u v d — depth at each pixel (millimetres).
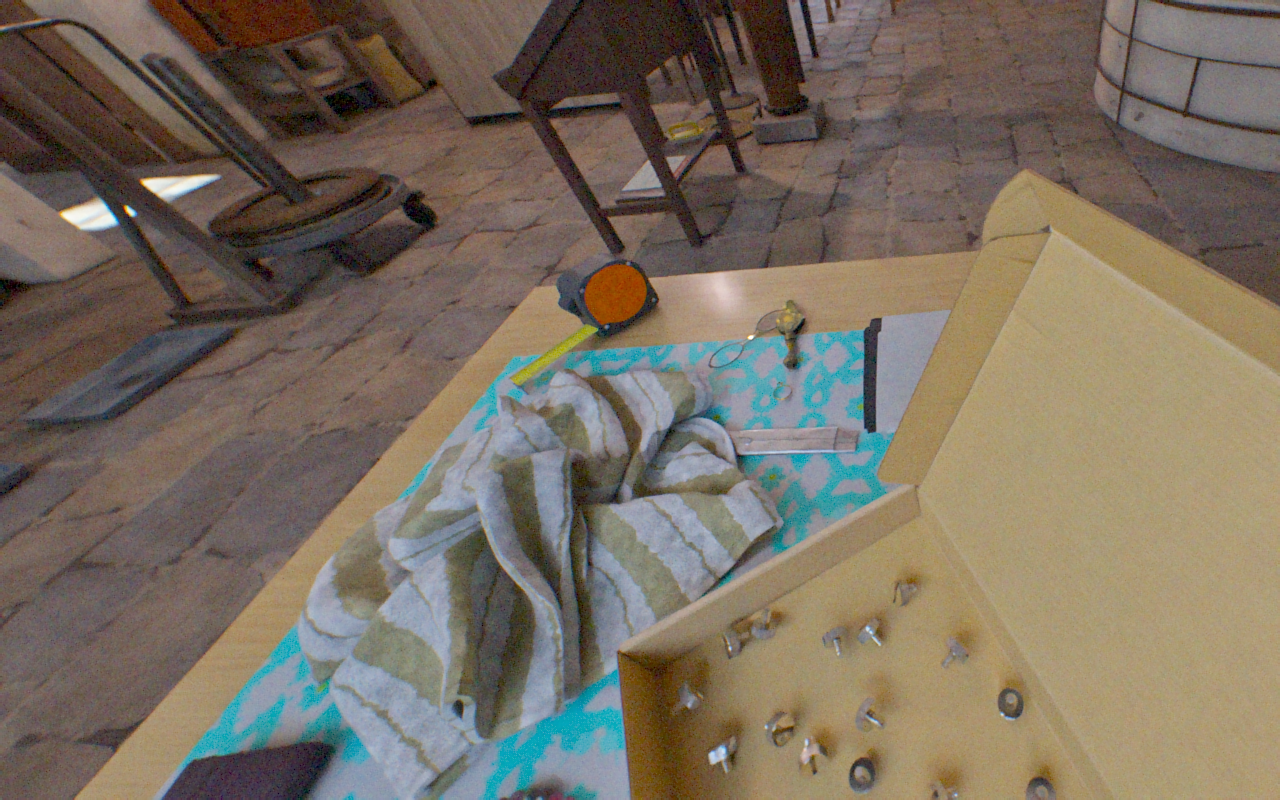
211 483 1413
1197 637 202
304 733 314
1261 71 1985
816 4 5751
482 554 351
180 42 3271
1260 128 2081
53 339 2013
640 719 281
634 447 443
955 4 5129
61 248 2353
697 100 3552
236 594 1166
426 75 4348
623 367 532
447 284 2067
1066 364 256
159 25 3188
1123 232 199
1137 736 220
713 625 324
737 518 360
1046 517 262
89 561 1267
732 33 3964
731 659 322
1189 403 208
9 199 2231
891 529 372
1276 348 171
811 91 3483
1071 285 255
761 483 416
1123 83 2508
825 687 307
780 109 2788
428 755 287
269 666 345
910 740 285
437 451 470
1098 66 2827
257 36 3292
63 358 1914
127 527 1329
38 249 2293
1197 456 204
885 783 273
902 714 294
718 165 2705
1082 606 244
